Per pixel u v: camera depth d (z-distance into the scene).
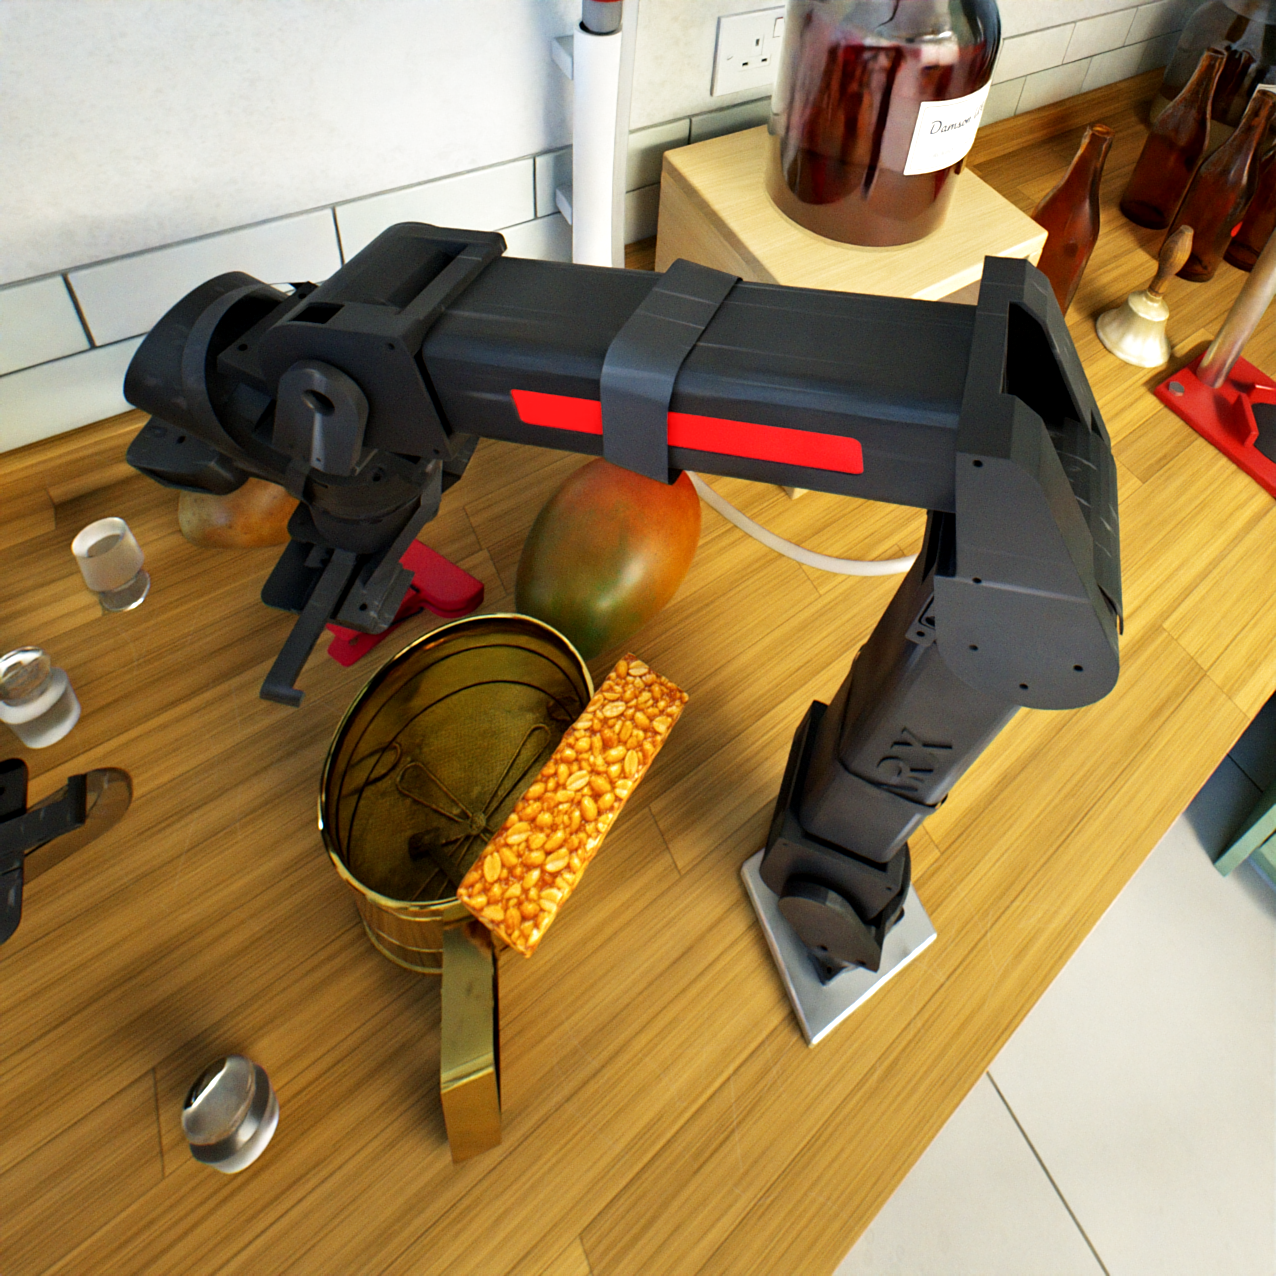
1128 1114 1.070
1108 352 0.920
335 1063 0.415
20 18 0.475
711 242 0.724
